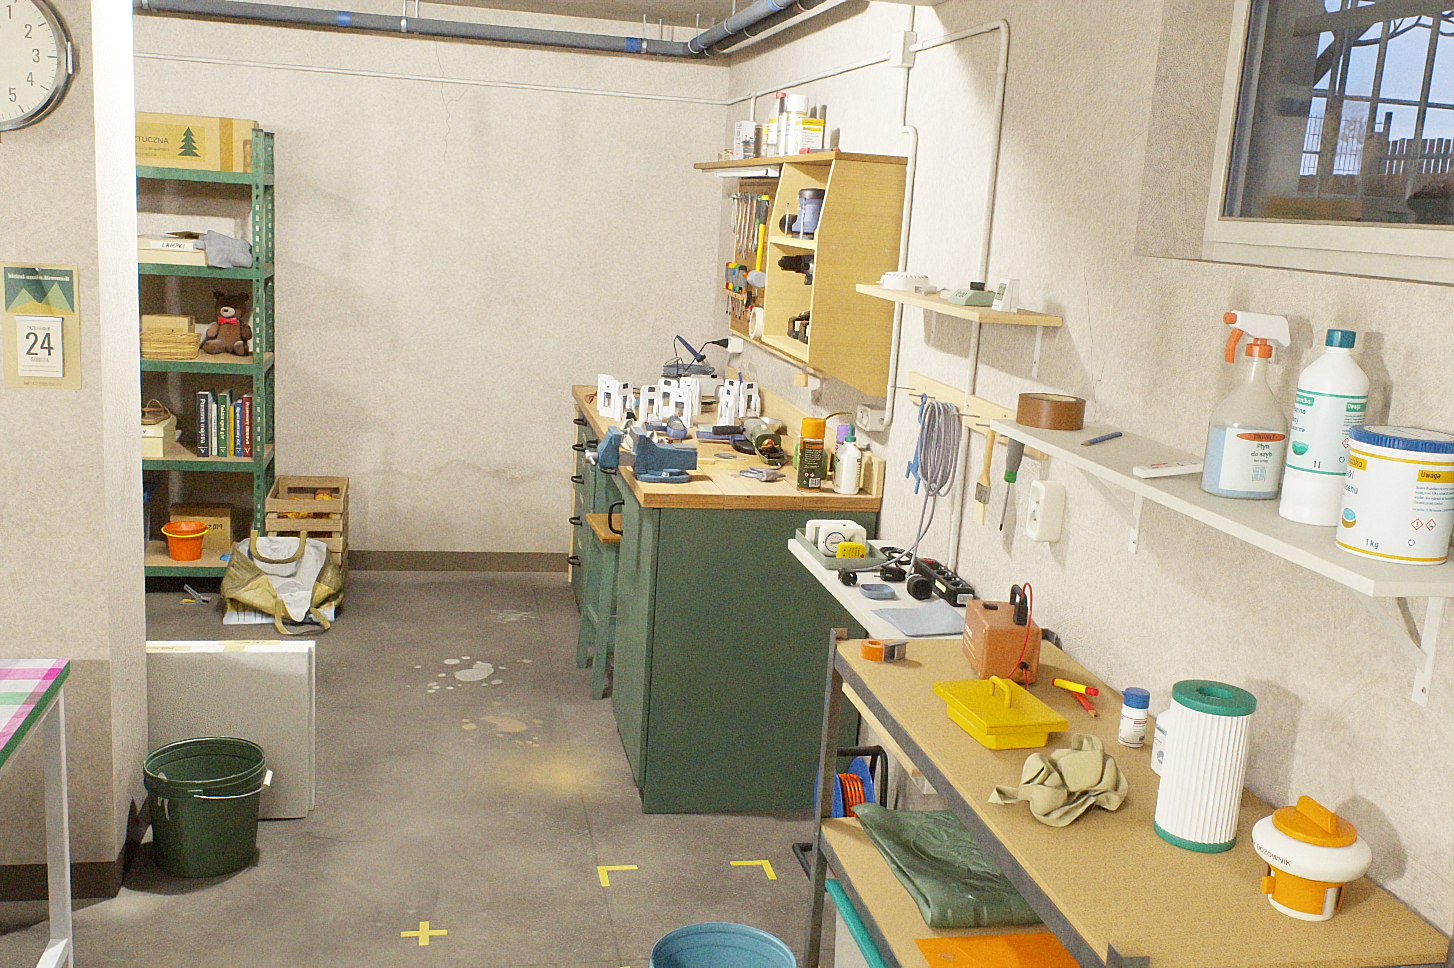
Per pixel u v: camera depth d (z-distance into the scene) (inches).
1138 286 92.77
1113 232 96.37
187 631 195.25
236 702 136.82
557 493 235.52
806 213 149.51
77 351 112.74
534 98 221.00
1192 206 93.72
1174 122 92.18
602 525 180.77
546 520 236.14
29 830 120.33
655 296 231.75
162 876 127.32
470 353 227.52
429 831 139.67
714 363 233.35
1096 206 98.94
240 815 128.12
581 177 225.13
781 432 181.83
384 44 214.73
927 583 118.38
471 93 218.89
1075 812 72.37
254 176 199.29
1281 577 76.48
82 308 112.21
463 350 227.19
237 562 200.86
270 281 218.75
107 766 120.53
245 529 226.17
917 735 82.87
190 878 127.30
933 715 86.38
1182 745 69.41
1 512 114.28
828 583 122.77
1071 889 64.86
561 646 199.48
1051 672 96.23
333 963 115.04
